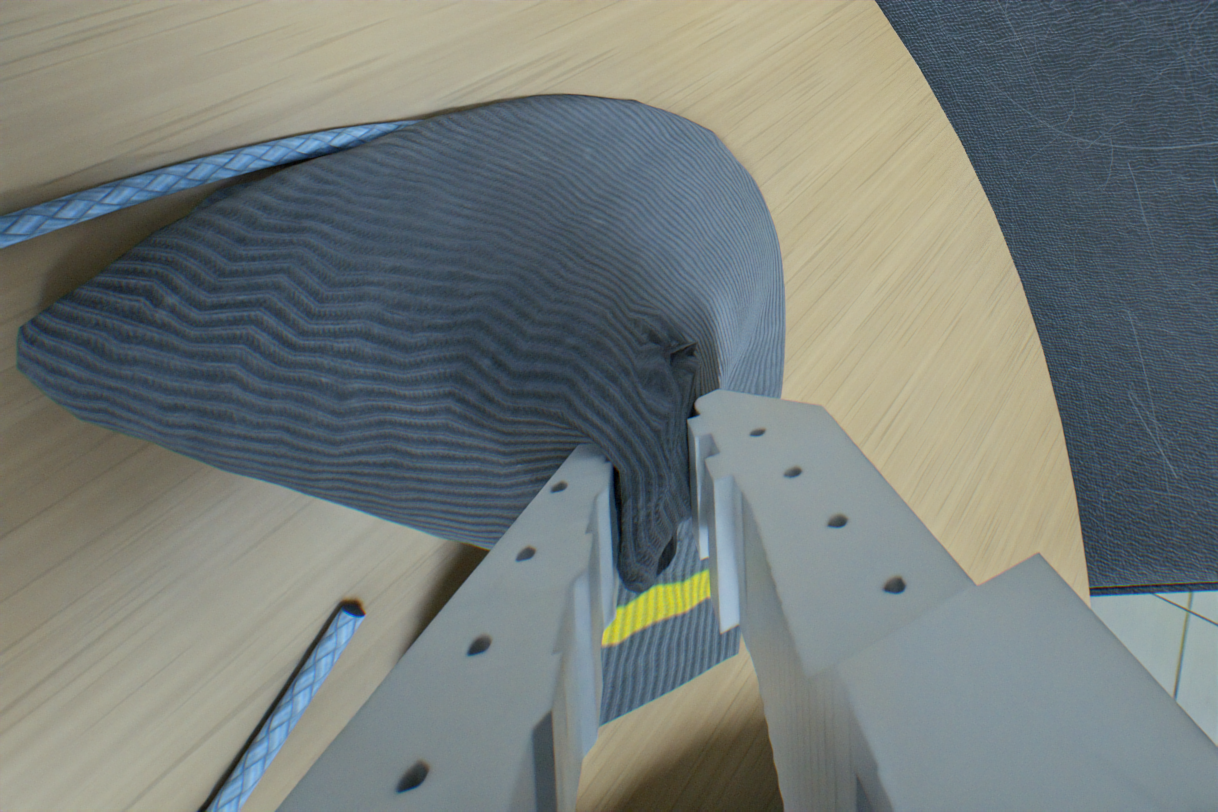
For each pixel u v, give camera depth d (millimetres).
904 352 210
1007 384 251
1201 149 222
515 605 59
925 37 249
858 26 209
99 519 89
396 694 52
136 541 91
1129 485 288
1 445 83
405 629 111
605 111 140
